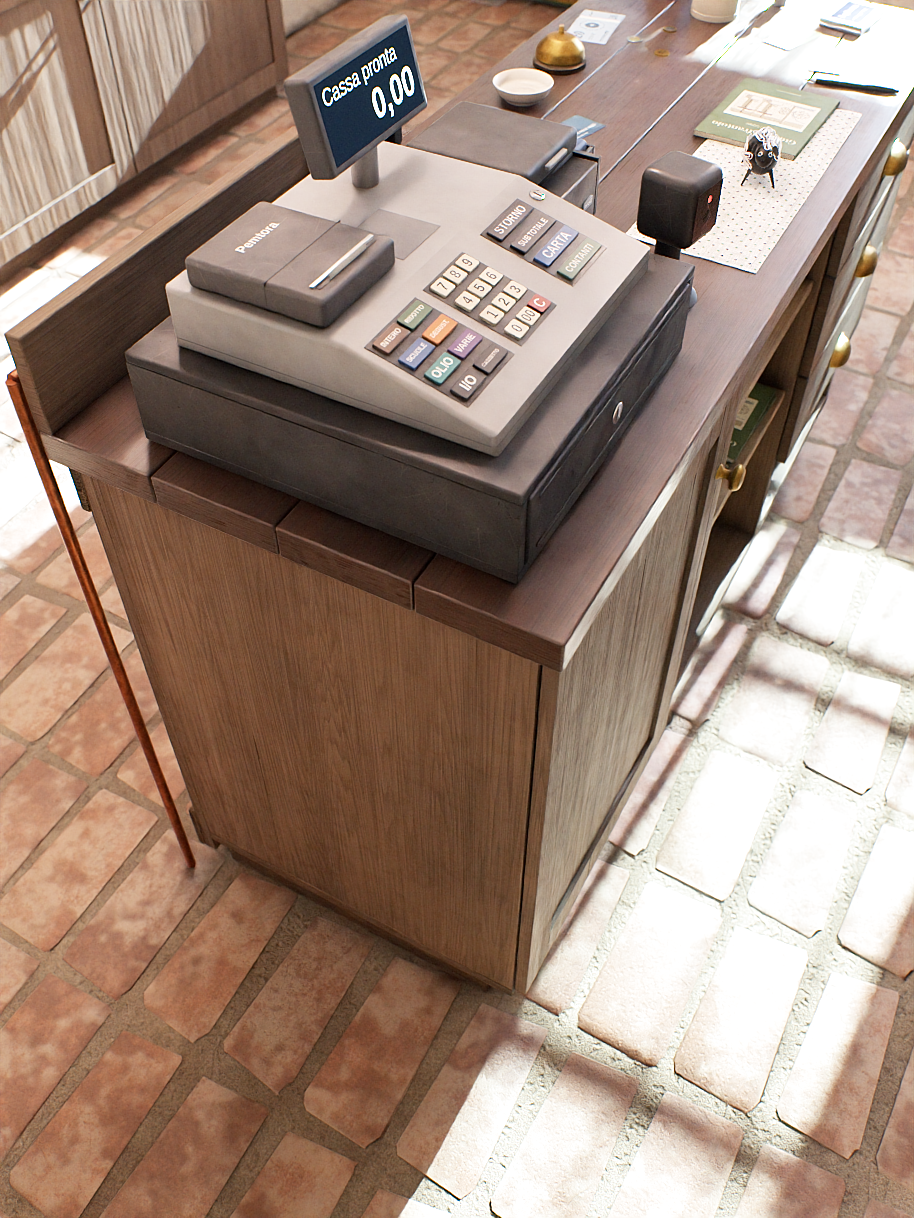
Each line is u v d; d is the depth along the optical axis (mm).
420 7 4273
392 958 1728
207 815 1701
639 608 1294
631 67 1722
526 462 936
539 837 1238
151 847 1858
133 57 3032
